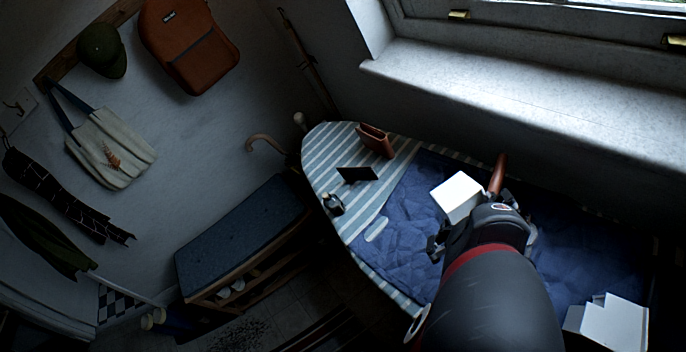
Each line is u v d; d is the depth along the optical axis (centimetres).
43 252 66.1
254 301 100.2
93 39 79.1
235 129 123.5
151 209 107.5
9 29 71.5
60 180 85.3
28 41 76.6
